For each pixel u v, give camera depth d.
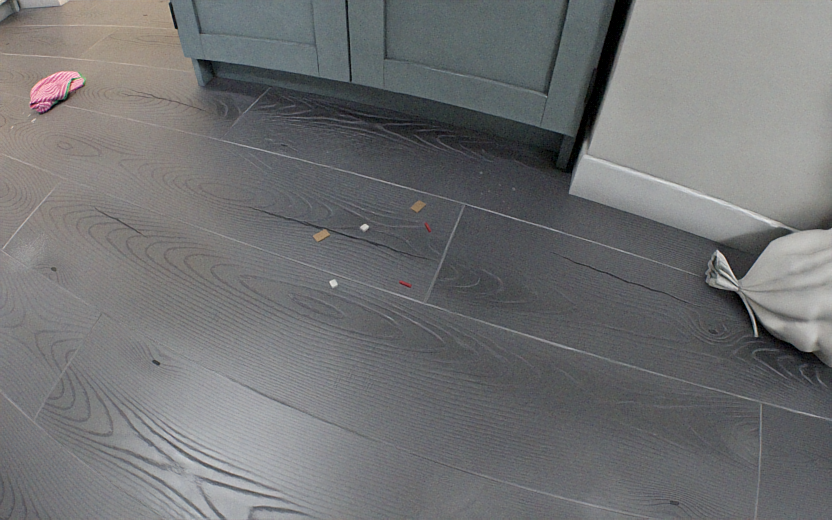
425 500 0.474
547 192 0.764
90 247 0.674
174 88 0.951
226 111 0.890
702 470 0.480
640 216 0.738
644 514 0.453
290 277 0.651
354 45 0.738
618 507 0.461
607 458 0.499
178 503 0.453
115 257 0.663
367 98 0.888
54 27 1.267
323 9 0.702
